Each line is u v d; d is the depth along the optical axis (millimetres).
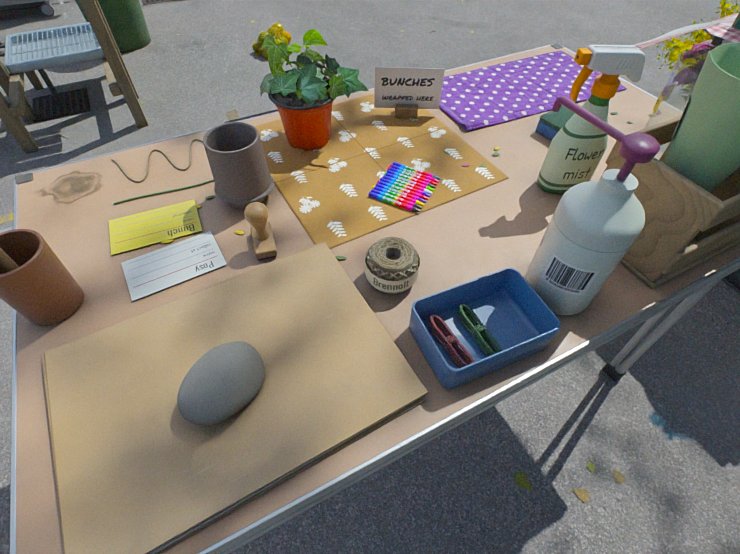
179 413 445
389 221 654
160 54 2549
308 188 702
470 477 1074
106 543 371
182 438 428
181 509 388
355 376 474
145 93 2256
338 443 428
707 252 578
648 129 558
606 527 1008
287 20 2906
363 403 455
